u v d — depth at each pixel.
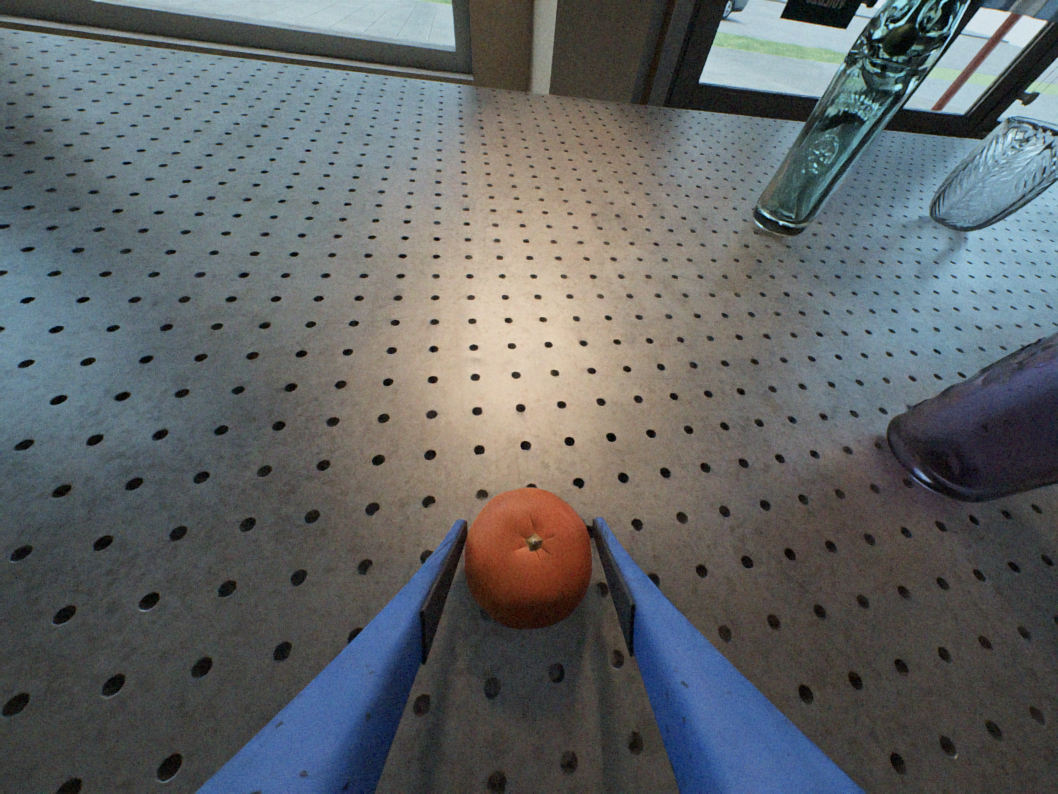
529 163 0.392
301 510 0.156
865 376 0.257
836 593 0.165
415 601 0.090
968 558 0.184
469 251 0.283
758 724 0.058
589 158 0.421
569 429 0.198
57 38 0.416
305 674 0.125
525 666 0.134
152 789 0.106
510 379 0.213
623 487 0.182
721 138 0.527
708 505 0.182
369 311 0.230
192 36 0.873
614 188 0.383
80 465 0.155
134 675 0.120
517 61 0.972
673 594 0.155
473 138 0.411
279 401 0.185
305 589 0.139
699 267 0.313
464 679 0.130
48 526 0.141
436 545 0.154
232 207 0.275
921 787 0.129
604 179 0.393
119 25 0.842
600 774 0.120
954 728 0.141
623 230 0.339
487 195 0.338
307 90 0.427
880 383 0.254
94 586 0.132
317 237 0.268
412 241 0.280
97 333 0.194
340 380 0.197
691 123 0.551
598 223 0.335
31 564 0.133
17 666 0.118
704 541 0.171
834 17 1.010
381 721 0.064
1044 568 0.186
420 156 0.367
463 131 0.419
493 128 0.436
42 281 0.210
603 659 0.139
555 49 0.720
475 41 0.926
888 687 0.146
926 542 0.186
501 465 0.180
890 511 0.194
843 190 0.467
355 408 0.188
